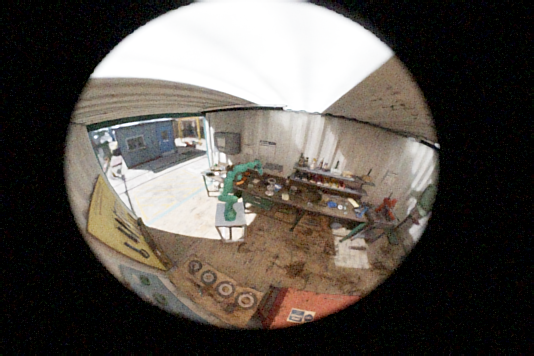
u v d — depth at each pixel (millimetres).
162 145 5174
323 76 290
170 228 1551
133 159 3741
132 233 601
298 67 289
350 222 1593
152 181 2971
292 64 275
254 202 1852
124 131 2993
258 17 75
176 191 2694
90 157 452
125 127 2858
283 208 2120
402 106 200
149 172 3530
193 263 666
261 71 343
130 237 509
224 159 2609
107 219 346
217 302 329
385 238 946
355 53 108
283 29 107
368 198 1330
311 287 658
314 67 242
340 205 1279
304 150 1680
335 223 1404
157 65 198
